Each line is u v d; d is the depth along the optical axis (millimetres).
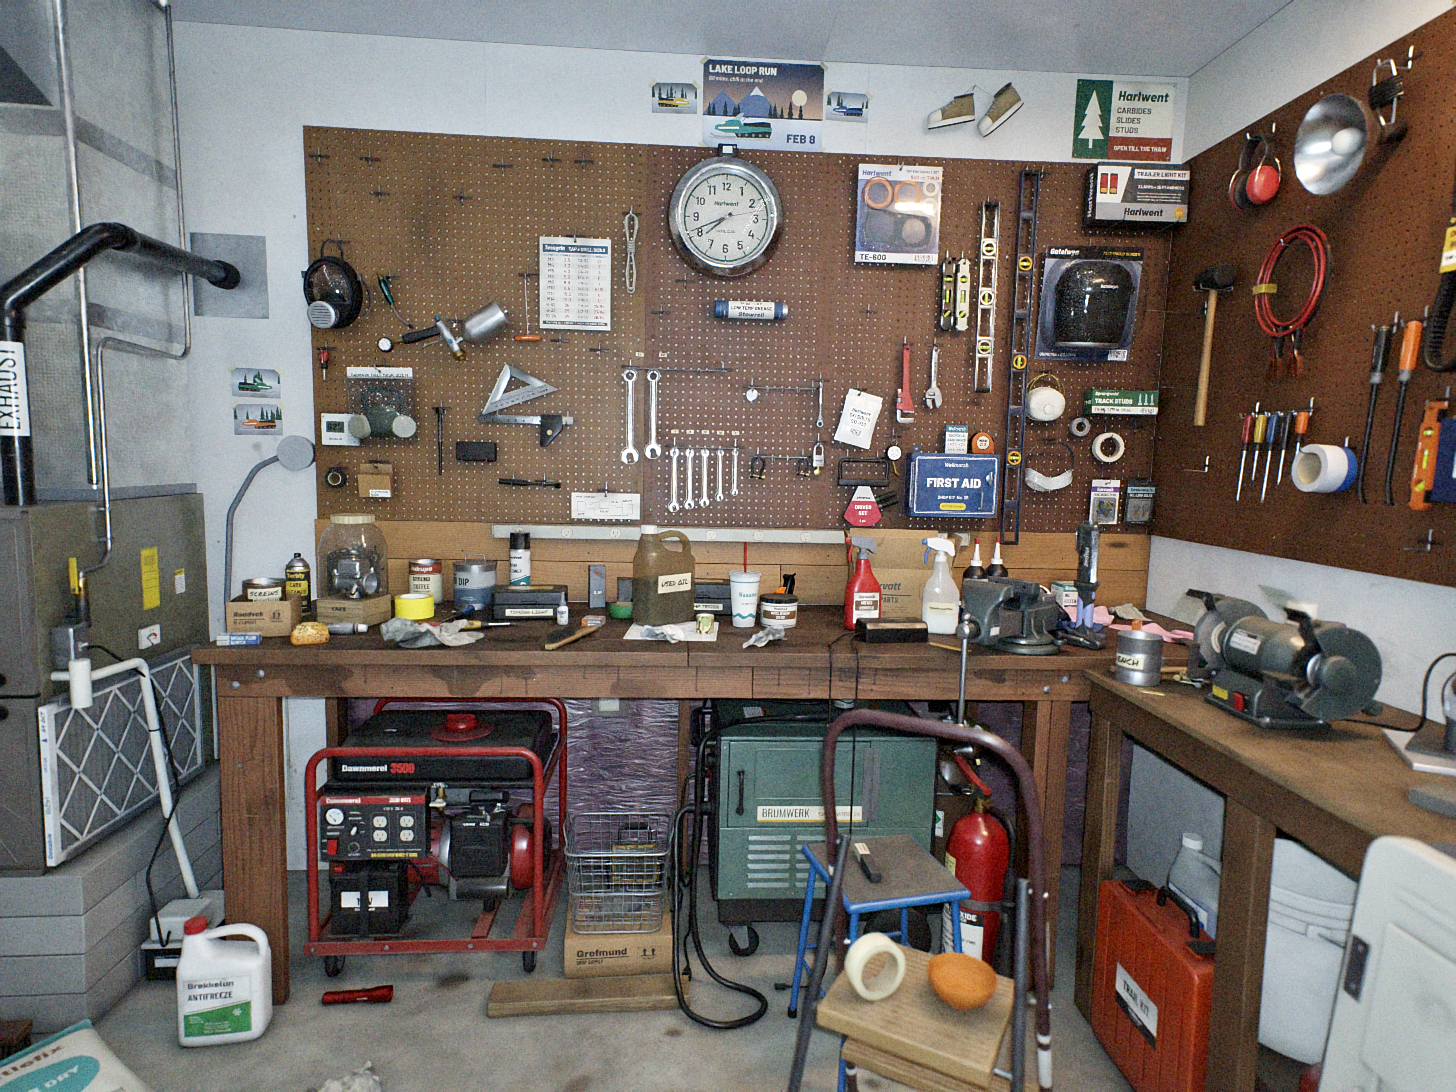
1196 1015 1762
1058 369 2866
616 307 2756
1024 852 2338
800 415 2831
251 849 2178
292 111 2657
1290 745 1665
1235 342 2502
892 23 2492
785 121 2746
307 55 2642
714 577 2875
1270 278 2304
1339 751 1640
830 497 2868
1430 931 1165
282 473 2775
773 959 2466
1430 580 1853
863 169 2714
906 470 2856
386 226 2686
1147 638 2139
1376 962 1240
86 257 2113
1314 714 1686
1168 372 2841
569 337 2757
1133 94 2803
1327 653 1673
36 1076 1872
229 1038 2082
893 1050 1423
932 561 2577
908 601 2604
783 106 2741
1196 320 2691
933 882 1989
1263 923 1621
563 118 2706
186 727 2622
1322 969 1770
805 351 2808
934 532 2825
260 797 2165
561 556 2836
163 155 2541
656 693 2198
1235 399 2496
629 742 2923
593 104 2706
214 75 2633
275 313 2719
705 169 2675
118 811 2314
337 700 2781
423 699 2710
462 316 2730
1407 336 1875
